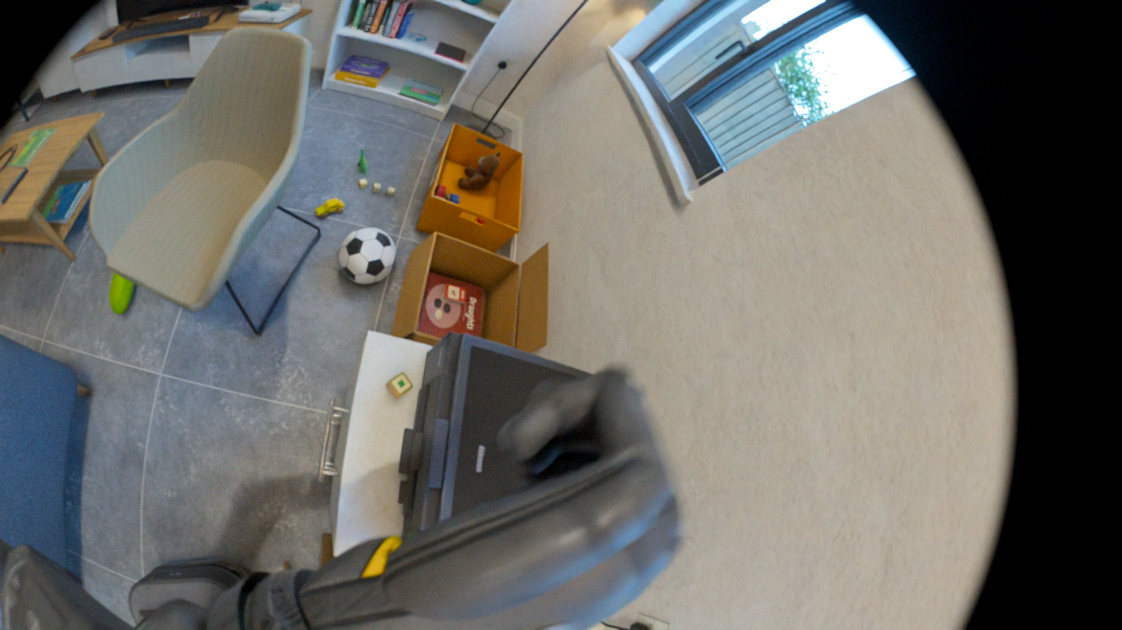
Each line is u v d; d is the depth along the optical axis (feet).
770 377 1.303
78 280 1.967
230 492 2.877
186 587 1.855
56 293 1.729
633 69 2.791
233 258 1.679
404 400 1.972
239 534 2.829
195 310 1.893
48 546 0.972
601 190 2.939
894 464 0.552
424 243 3.616
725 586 1.244
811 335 1.072
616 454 0.198
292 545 3.088
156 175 1.553
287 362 3.411
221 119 1.676
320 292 3.694
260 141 1.989
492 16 2.803
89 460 1.962
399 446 1.913
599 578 0.173
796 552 0.938
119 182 1.199
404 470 1.786
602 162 2.955
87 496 1.857
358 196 4.091
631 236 2.490
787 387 1.196
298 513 3.195
